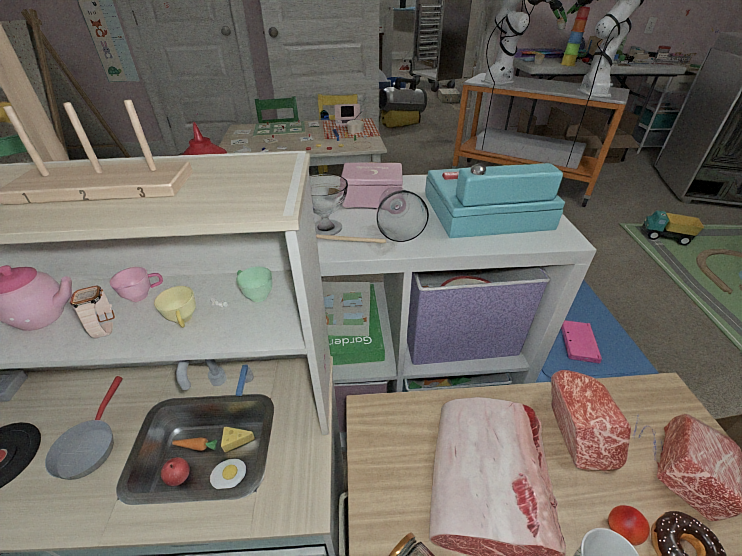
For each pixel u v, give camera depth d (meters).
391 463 0.693
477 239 0.759
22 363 0.491
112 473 0.609
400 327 0.836
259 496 0.582
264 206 0.395
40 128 0.615
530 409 0.702
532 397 0.801
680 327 1.599
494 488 0.584
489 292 0.831
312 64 2.781
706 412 0.765
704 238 2.146
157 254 0.609
